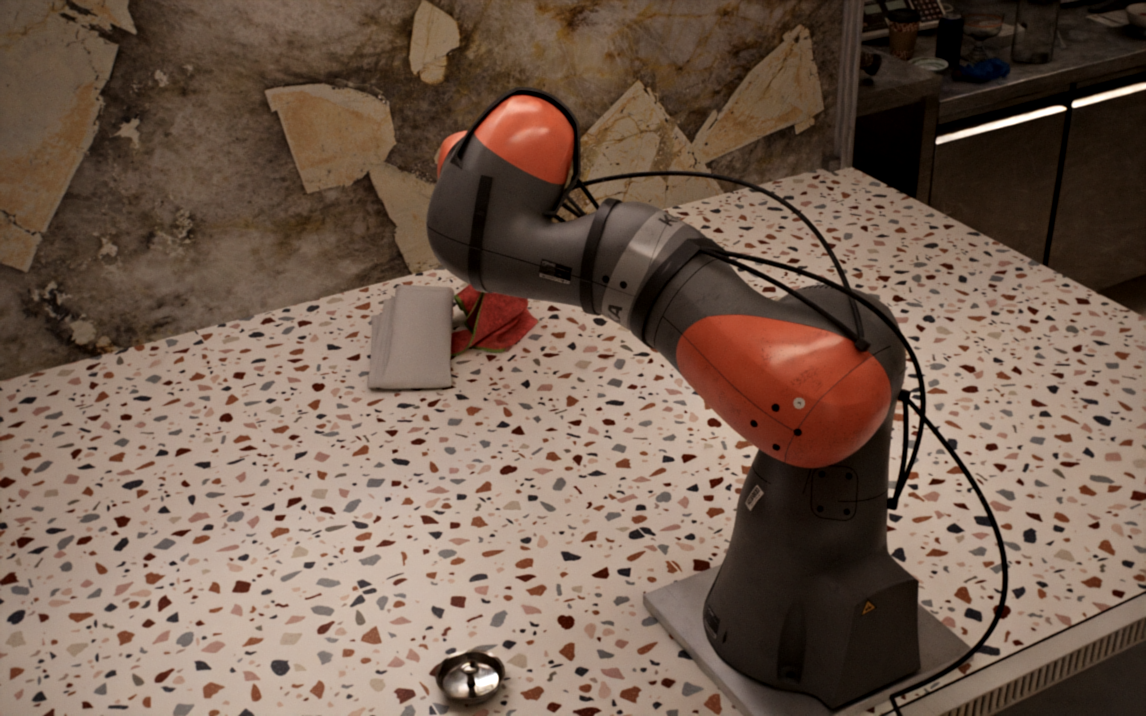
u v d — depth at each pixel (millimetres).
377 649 1651
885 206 2723
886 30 3500
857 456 1503
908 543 1796
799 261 2523
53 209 2154
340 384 2192
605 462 1979
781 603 1524
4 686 1616
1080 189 3528
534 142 1512
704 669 1595
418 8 2305
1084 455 1957
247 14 2169
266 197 2319
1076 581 1720
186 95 2178
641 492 1913
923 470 1938
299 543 1836
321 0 2218
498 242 1509
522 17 2406
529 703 1565
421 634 1672
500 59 2421
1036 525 1821
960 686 1572
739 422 1398
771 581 1523
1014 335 2261
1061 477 1913
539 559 1791
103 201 2187
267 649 1657
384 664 1628
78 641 1680
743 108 2730
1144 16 3462
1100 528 1811
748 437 1404
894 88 3037
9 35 2013
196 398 2168
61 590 1766
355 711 1563
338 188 2377
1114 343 2229
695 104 2669
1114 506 1852
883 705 1545
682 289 1436
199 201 2265
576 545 1814
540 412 2101
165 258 2279
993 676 1584
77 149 2132
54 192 2144
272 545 1834
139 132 2167
